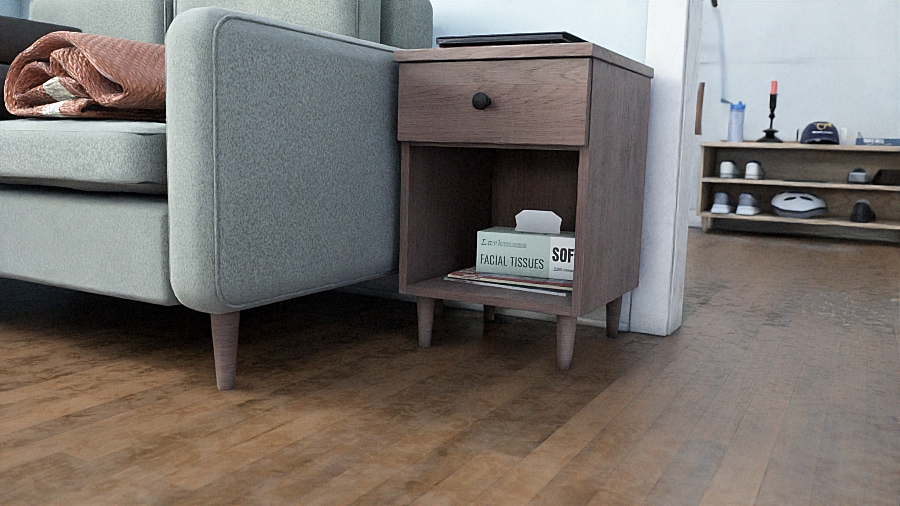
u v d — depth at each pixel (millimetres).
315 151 1294
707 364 1481
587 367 1438
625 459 1010
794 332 1772
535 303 1392
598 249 1408
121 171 1191
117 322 1677
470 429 1103
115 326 1641
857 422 1174
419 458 995
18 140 1307
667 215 1666
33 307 1798
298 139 1253
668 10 1618
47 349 1446
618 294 1552
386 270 1552
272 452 999
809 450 1056
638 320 1722
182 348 1484
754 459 1020
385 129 1484
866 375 1433
